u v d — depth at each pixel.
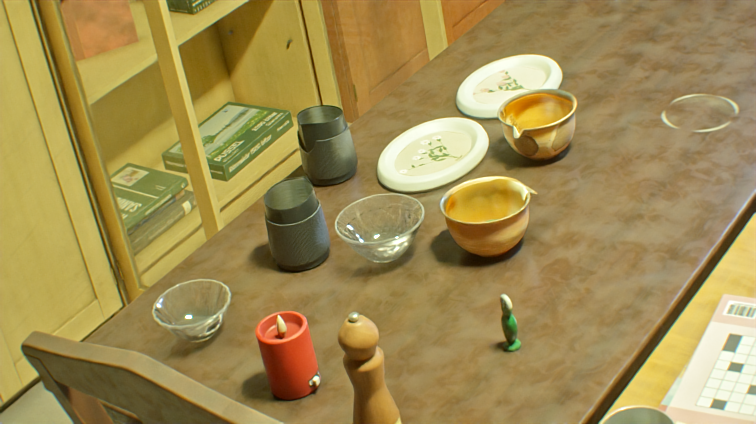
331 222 1.989
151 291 1.914
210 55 3.781
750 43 2.246
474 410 1.578
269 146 3.652
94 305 3.131
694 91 2.137
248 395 1.675
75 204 3.029
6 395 2.954
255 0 3.636
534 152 2.004
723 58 2.216
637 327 1.655
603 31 2.377
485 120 2.172
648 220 1.850
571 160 2.021
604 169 1.983
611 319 1.679
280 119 3.675
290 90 3.736
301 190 1.910
